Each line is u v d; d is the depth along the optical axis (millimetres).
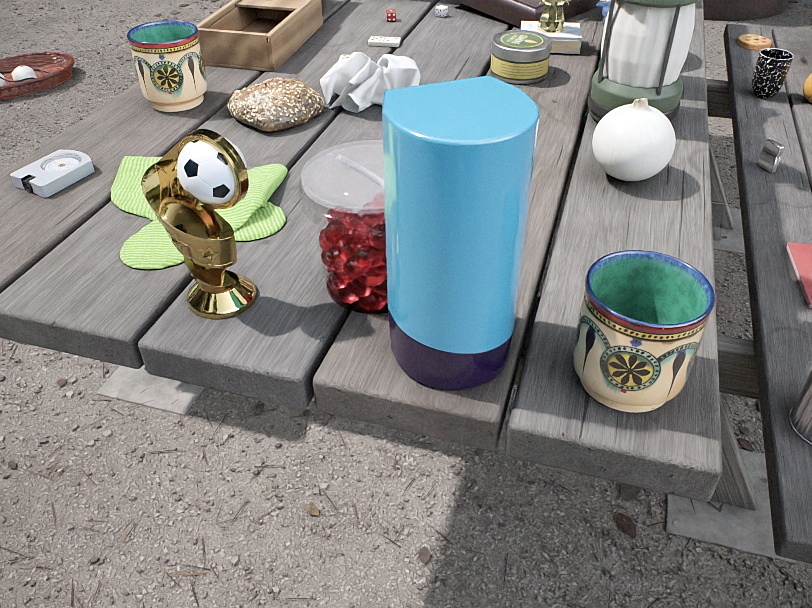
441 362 519
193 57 894
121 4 3712
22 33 3377
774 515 842
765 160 1426
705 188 769
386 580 1230
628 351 477
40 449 1454
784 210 1316
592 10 1235
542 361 564
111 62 3087
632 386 494
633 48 813
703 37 1131
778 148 1390
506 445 531
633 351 475
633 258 523
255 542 1288
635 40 807
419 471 1407
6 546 1284
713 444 499
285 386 561
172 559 1262
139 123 899
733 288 1852
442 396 536
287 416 1519
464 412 525
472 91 462
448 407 528
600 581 1227
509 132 416
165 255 670
